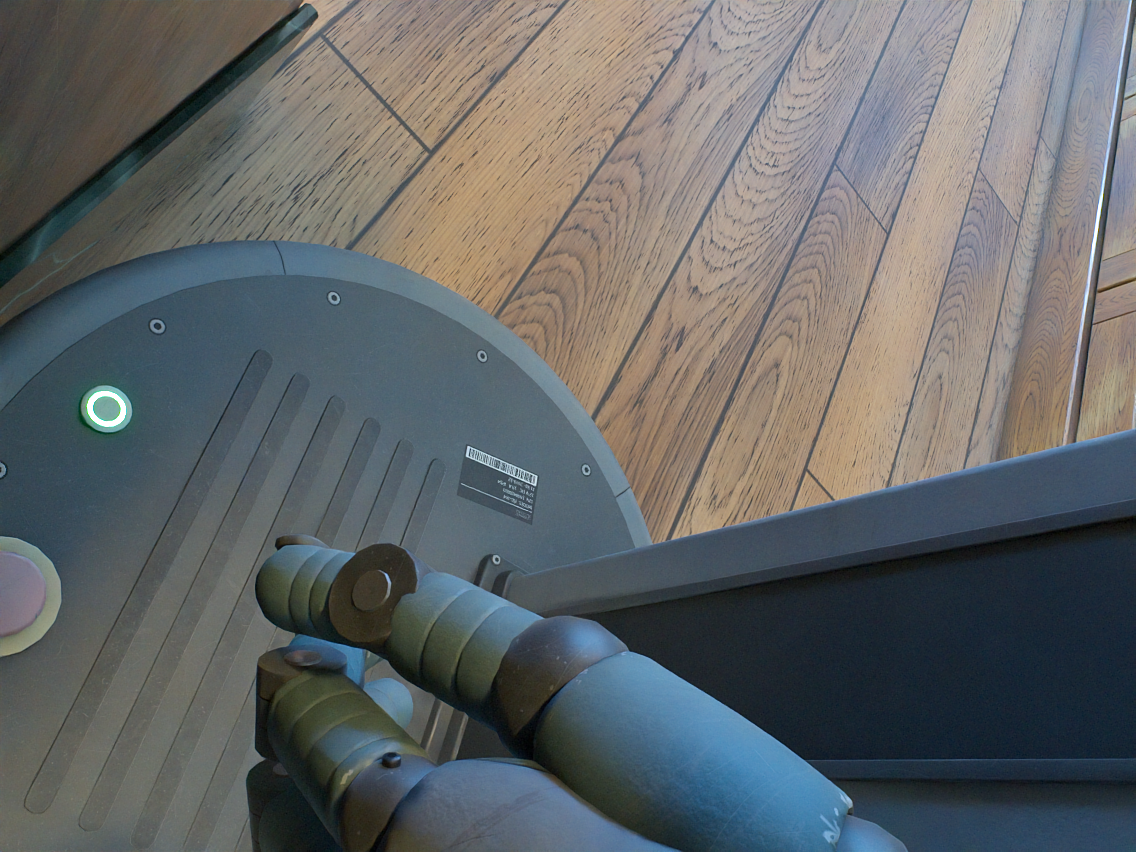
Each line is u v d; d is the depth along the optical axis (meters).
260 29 0.542
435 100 0.899
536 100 0.986
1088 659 0.266
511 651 0.138
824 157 1.322
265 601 0.167
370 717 0.148
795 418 1.132
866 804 0.295
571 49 1.040
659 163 1.089
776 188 1.228
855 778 0.300
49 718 0.386
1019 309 1.600
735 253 1.138
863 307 1.290
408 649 0.148
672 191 1.091
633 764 0.117
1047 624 0.280
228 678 0.434
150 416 0.441
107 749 0.397
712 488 1.010
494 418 0.567
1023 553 0.297
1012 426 1.440
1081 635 0.271
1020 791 0.262
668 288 1.045
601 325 0.965
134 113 0.443
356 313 0.524
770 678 0.348
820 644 0.339
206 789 0.417
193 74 0.485
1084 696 0.262
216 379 0.465
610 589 0.450
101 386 0.428
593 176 1.013
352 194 0.814
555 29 1.032
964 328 1.459
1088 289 1.540
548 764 0.125
